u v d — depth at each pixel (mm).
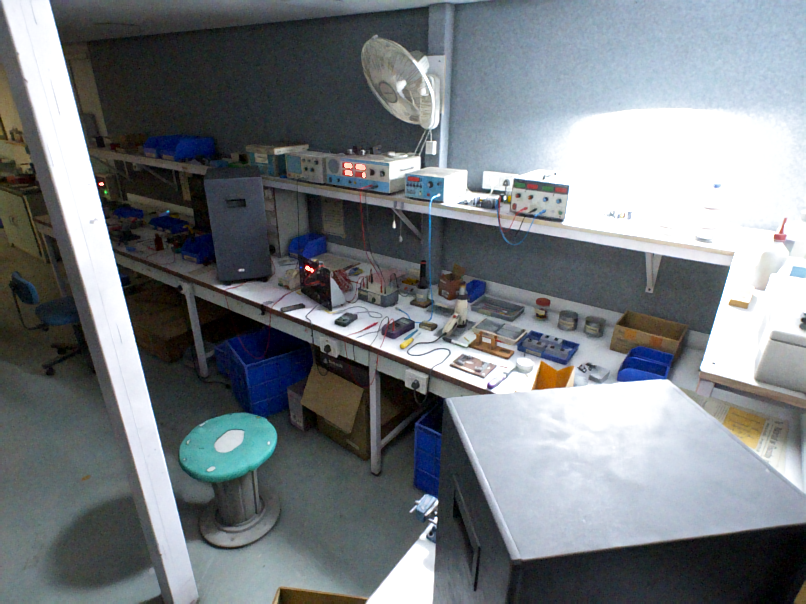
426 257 2918
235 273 2893
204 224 3956
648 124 2074
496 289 2787
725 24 1821
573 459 675
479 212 2274
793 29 1718
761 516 587
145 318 3924
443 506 856
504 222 2221
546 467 661
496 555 582
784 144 1834
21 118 1198
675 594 633
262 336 3306
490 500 608
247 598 2013
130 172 4883
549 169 2386
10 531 2317
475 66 2435
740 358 1048
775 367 941
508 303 2646
